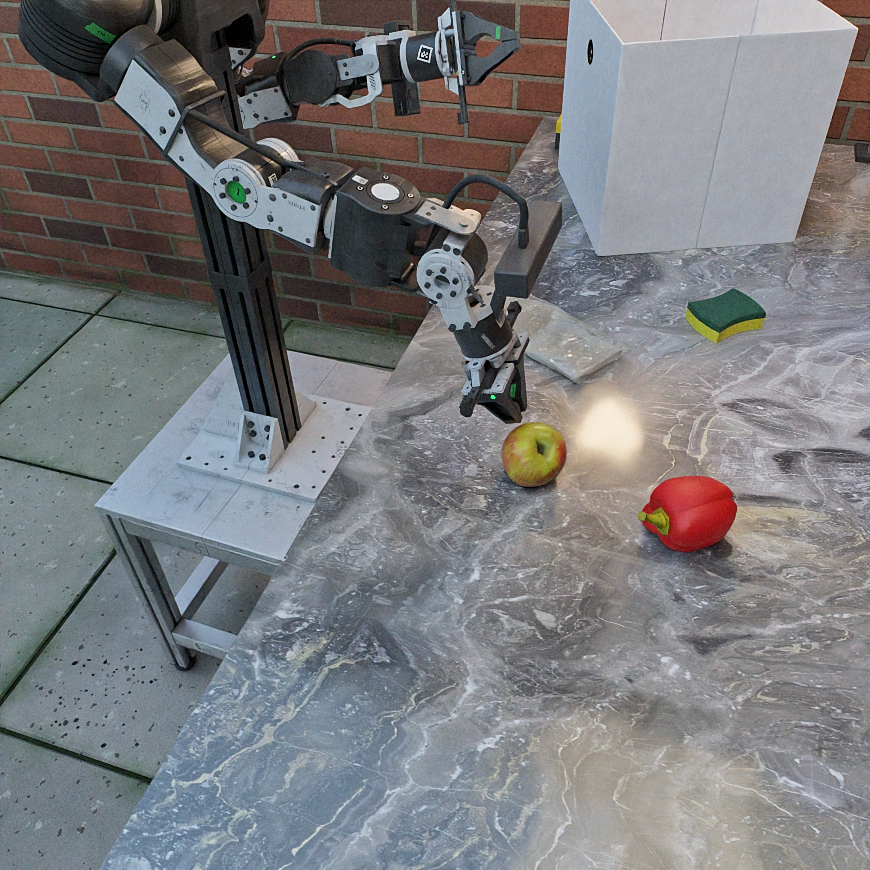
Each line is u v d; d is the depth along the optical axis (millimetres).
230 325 1179
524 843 654
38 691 1557
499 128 1844
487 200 1973
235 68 1084
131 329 2418
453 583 842
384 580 848
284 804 683
